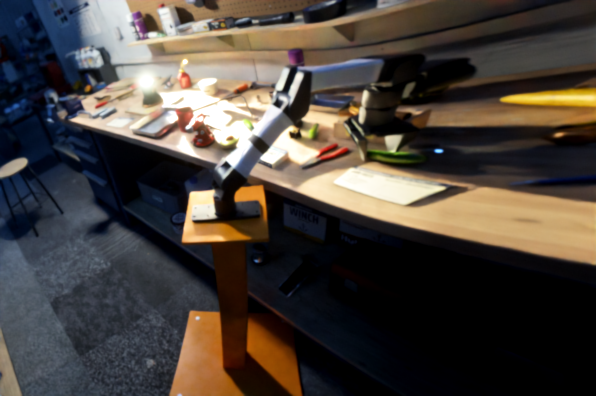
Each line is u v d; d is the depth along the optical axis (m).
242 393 0.983
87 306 1.869
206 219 0.823
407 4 0.672
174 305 1.570
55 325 1.851
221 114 1.286
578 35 0.659
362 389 0.833
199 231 0.810
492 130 0.585
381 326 0.810
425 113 0.631
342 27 0.831
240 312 0.912
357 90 0.898
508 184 0.490
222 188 0.749
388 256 0.824
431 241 0.466
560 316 0.657
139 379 1.305
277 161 0.831
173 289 1.664
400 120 0.580
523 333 0.644
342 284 0.890
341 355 0.797
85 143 2.222
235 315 0.931
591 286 0.708
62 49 3.501
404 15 0.758
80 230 2.591
